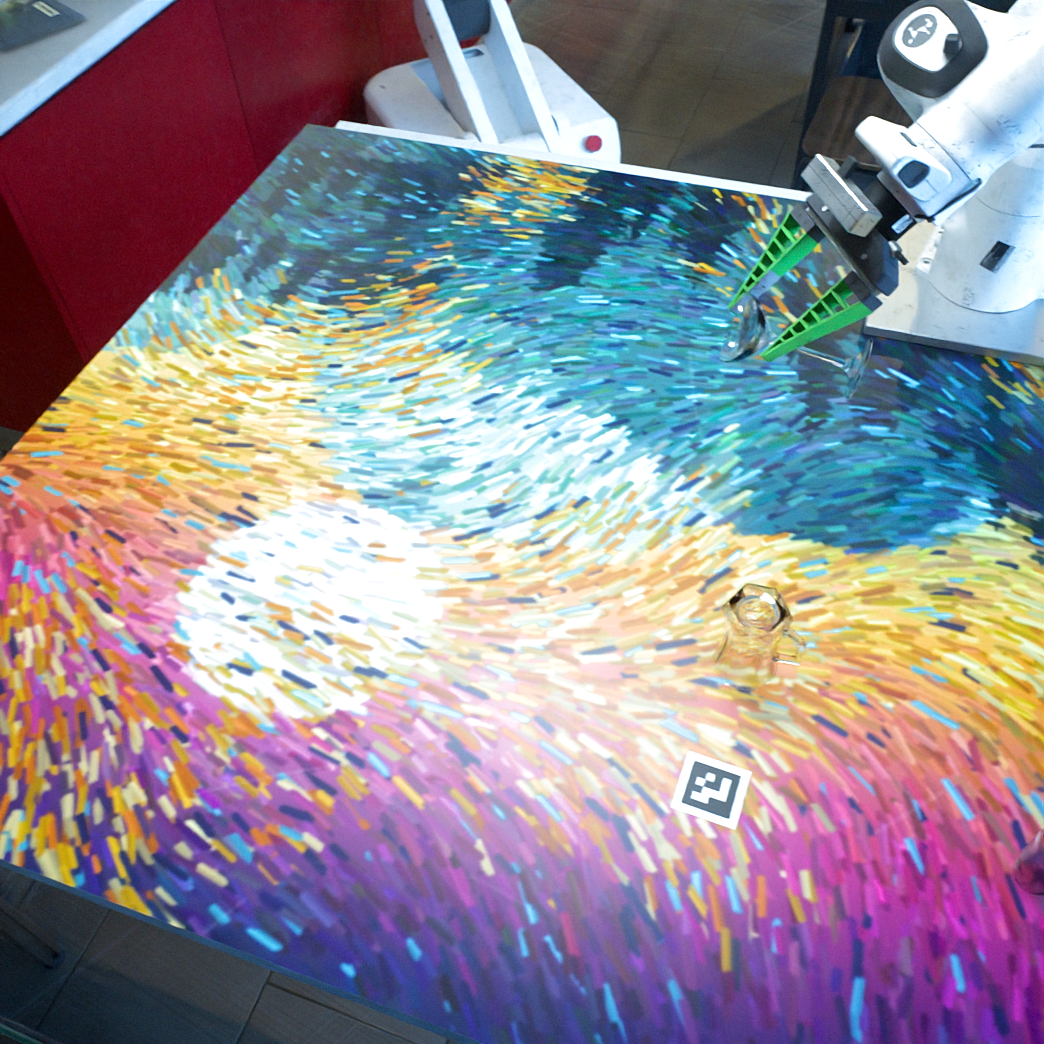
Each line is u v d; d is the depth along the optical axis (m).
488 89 2.550
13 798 0.994
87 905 1.671
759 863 0.925
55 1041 1.185
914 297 1.405
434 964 0.880
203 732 1.033
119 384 1.377
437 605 1.123
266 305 1.475
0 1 1.878
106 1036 1.542
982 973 0.858
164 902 0.923
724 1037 0.834
